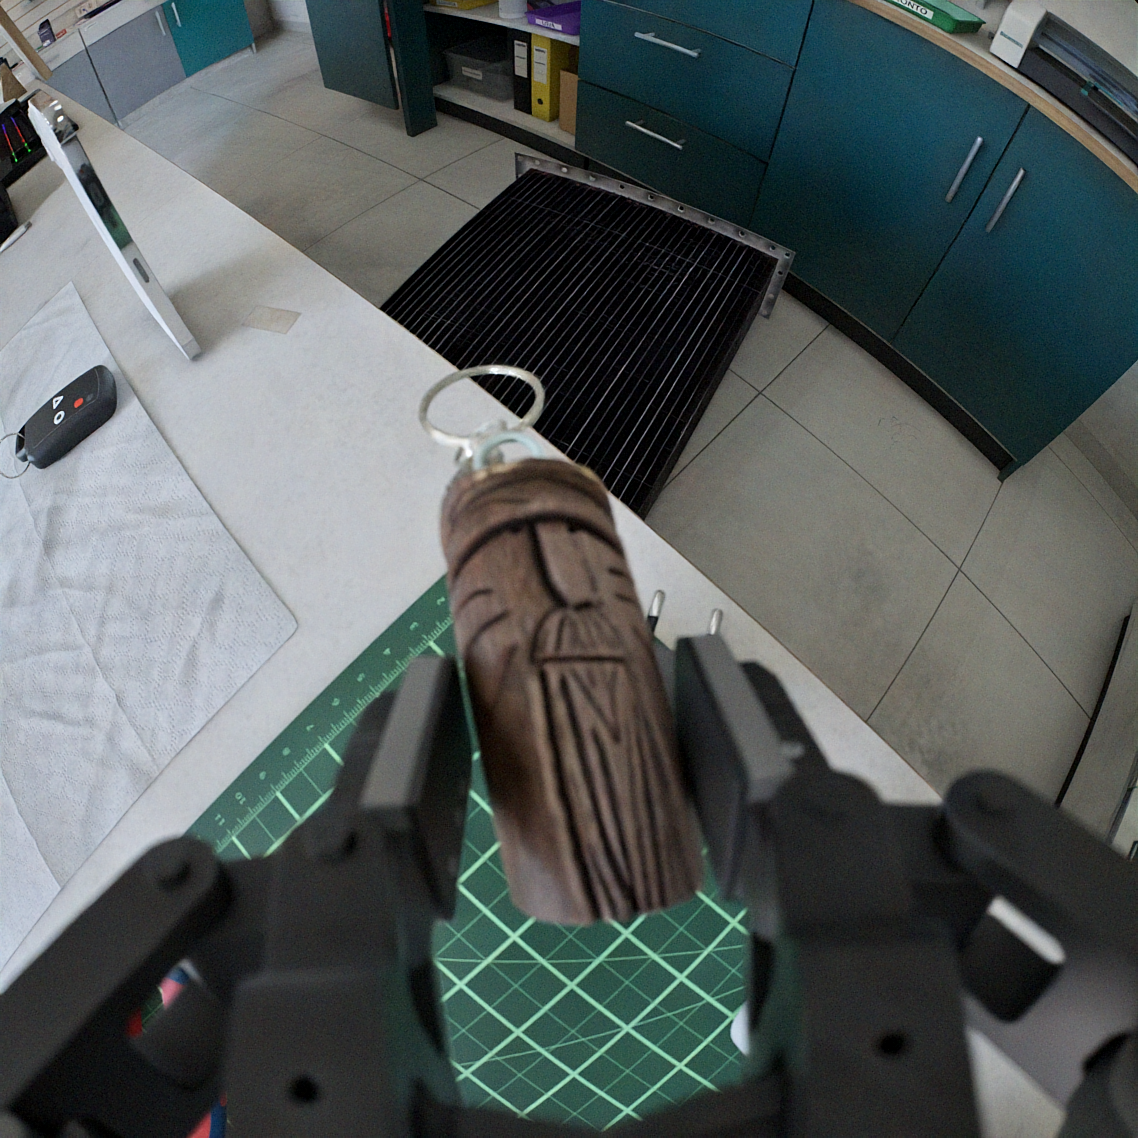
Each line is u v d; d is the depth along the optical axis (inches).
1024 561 47.05
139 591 8.38
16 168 13.84
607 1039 6.43
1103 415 46.46
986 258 34.80
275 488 9.04
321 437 9.36
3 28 13.45
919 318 44.41
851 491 48.62
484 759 3.67
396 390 9.67
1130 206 21.20
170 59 69.82
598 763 3.23
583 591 3.65
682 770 3.59
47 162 14.48
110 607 8.26
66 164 5.22
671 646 8.36
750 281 46.35
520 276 45.66
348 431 9.40
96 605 8.26
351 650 8.23
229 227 11.40
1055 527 48.49
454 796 3.29
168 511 8.85
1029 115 22.76
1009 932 2.04
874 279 45.14
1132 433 44.16
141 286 7.62
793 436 50.22
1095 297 28.80
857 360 53.70
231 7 69.07
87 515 8.80
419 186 61.40
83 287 11.01
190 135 70.84
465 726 3.90
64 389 9.03
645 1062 6.30
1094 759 36.36
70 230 12.08
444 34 57.65
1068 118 19.89
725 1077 6.18
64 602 8.25
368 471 9.16
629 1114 5.99
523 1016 6.53
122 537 8.68
